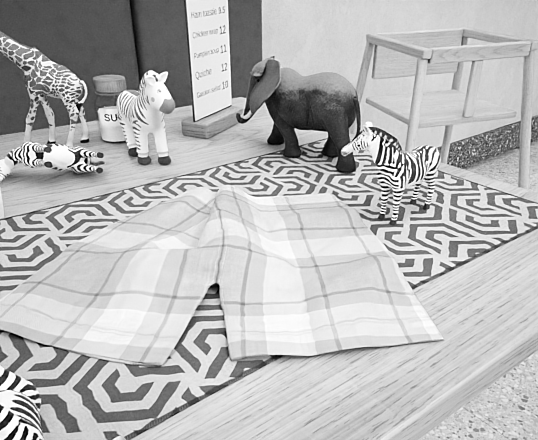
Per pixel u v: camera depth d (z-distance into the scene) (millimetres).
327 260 471
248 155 723
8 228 526
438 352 370
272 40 1782
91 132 802
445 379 347
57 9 1248
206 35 766
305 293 422
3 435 251
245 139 784
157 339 372
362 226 529
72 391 335
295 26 1821
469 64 2507
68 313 401
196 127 780
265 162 697
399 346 375
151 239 485
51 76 689
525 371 1437
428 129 2493
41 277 440
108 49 1346
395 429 313
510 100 2840
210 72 792
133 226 521
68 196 596
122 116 698
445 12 2273
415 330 387
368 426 313
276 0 1739
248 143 768
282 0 1754
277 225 515
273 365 356
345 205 571
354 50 2028
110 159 702
